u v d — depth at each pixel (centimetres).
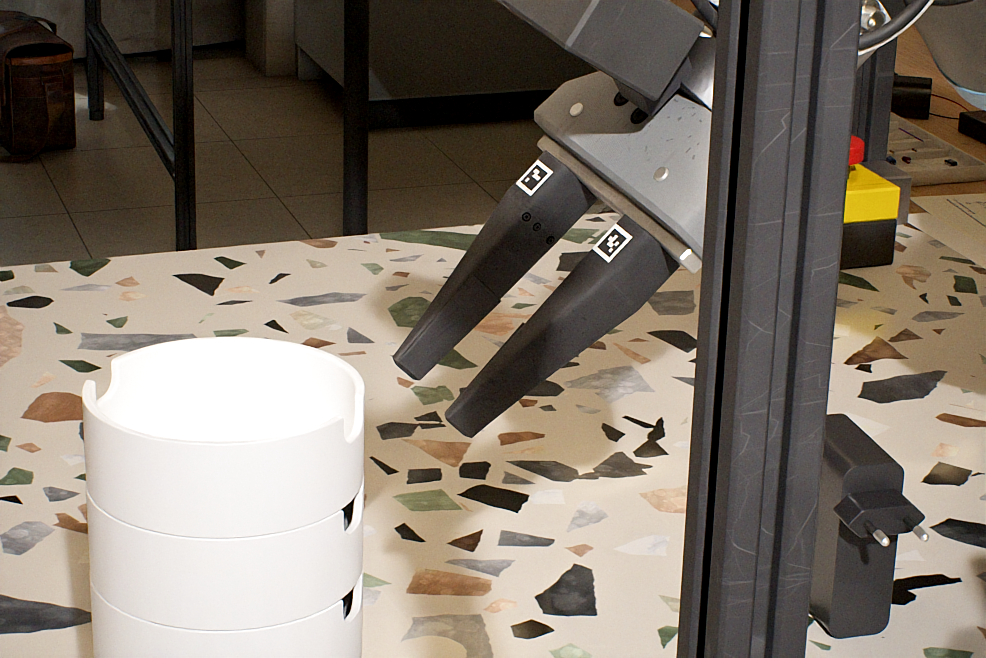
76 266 143.1
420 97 465.5
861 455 97.6
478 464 116.2
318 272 143.4
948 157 194.8
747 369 41.7
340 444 77.3
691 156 78.2
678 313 138.1
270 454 75.2
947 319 138.5
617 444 119.1
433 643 98.2
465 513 110.6
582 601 102.3
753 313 41.3
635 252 78.5
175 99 363.1
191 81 362.7
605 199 82.0
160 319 134.6
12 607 100.2
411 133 469.9
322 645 79.2
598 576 104.7
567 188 83.7
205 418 84.5
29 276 141.1
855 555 98.2
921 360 131.8
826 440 99.1
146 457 75.3
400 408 122.8
